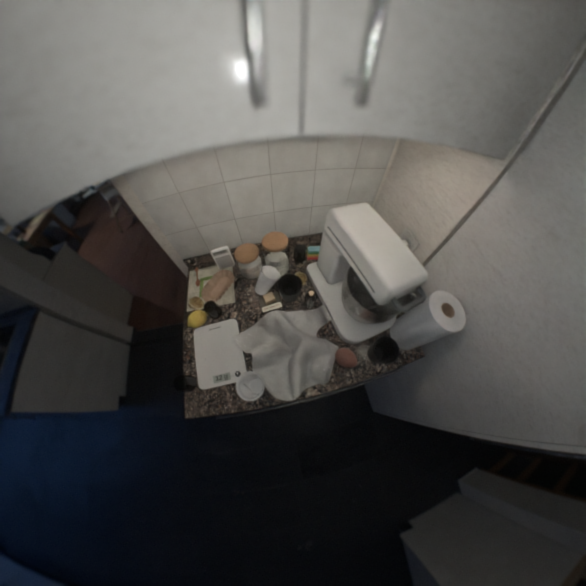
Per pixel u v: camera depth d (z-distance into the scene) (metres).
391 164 0.550
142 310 1.626
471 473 0.797
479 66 0.099
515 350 0.272
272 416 1.186
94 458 0.897
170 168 0.411
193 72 0.099
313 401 1.238
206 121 0.137
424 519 0.693
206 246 0.702
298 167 0.508
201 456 1.020
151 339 1.473
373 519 0.776
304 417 1.180
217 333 0.596
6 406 0.377
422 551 0.482
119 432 1.042
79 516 0.615
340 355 0.522
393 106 0.149
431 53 0.098
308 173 0.532
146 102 0.106
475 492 0.649
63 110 0.079
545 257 0.200
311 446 1.074
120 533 0.626
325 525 0.780
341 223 0.449
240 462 1.014
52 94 0.065
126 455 0.957
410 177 0.490
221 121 0.141
